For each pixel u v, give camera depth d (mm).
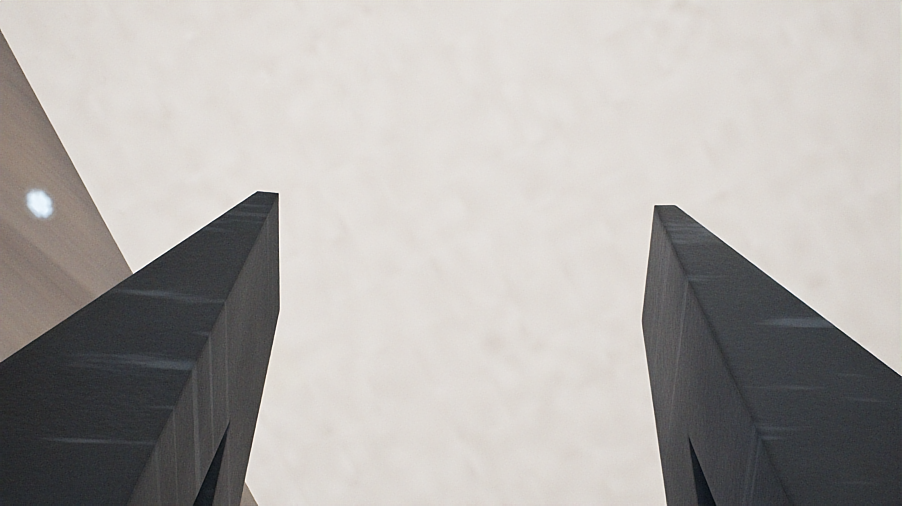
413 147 226
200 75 231
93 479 123
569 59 219
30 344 137
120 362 136
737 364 138
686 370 151
